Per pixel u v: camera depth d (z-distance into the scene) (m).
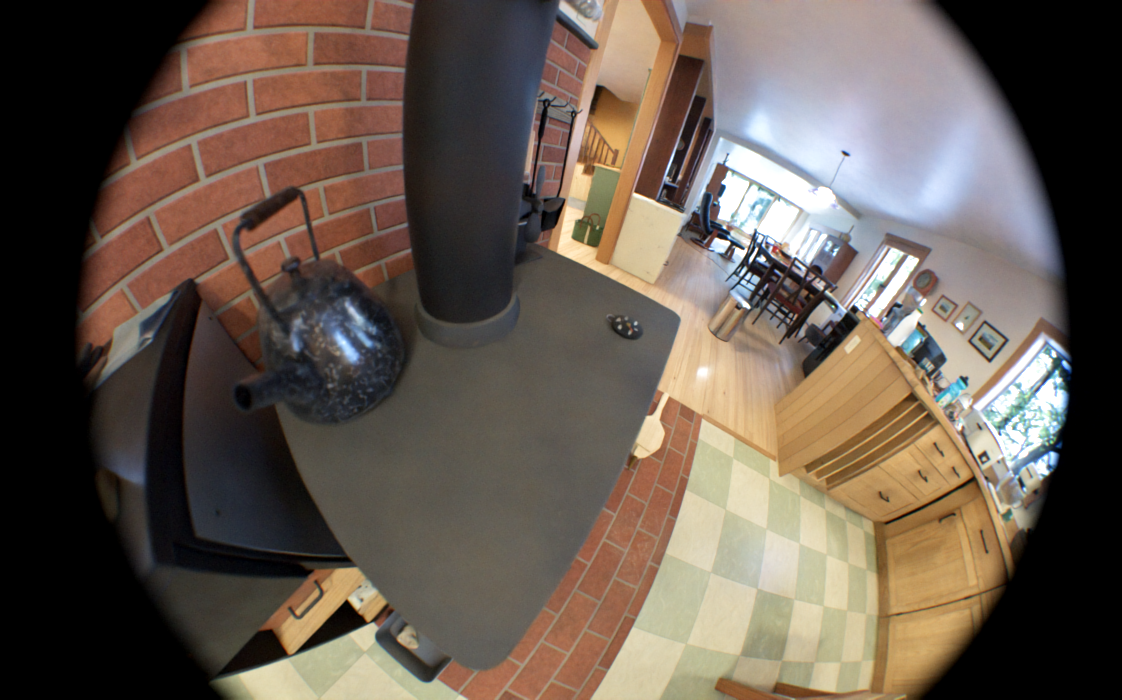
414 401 0.253
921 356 0.703
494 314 0.340
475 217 0.224
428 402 0.258
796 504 0.858
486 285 0.294
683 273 2.757
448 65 0.109
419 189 0.189
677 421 1.162
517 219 0.284
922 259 1.045
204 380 0.090
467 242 0.239
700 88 1.673
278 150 0.154
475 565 0.153
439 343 0.320
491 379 0.305
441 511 0.180
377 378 0.214
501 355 0.338
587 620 0.484
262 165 0.143
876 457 0.593
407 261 0.556
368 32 0.132
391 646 0.250
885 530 0.555
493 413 0.272
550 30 0.124
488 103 0.147
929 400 0.328
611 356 0.387
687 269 2.920
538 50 0.132
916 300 0.525
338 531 0.126
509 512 0.197
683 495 0.874
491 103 0.148
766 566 0.623
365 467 0.181
